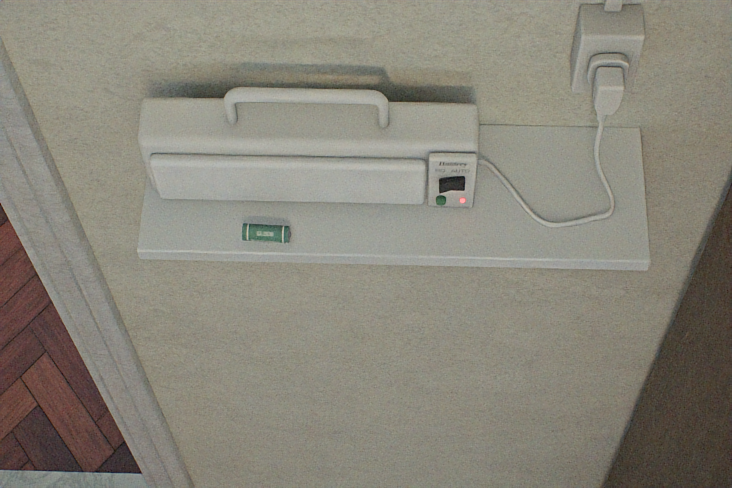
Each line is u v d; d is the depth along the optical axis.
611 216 1.113
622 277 1.404
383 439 1.858
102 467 2.503
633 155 1.141
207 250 1.104
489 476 1.981
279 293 1.464
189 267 1.417
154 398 1.736
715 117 1.138
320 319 1.520
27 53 1.090
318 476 2.007
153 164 1.061
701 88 1.102
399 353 1.596
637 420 1.667
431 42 1.059
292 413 1.782
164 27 1.054
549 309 1.477
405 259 1.103
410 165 1.055
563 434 1.817
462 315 1.498
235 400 1.747
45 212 1.305
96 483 2.488
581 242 1.102
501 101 1.128
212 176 1.073
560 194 1.124
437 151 1.053
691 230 1.311
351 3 1.020
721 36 1.040
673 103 1.122
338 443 1.878
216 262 1.405
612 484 1.865
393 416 1.779
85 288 1.439
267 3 1.023
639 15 1.002
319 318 1.518
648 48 1.057
